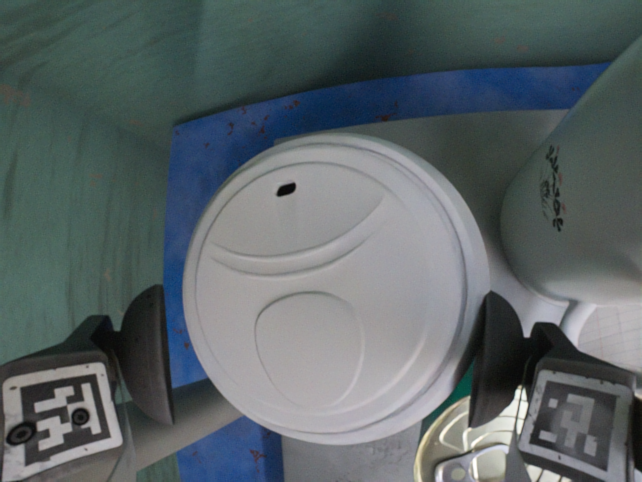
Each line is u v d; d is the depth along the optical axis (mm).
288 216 90
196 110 450
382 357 79
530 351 80
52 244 348
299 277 87
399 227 81
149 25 270
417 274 79
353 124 366
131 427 140
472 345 83
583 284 131
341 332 82
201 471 369
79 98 367
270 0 262
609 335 193
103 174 434
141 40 289
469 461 122
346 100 373
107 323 84
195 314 97
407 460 227
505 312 80
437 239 80
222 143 415
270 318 87
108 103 393
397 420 83
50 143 345
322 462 246
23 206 312
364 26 303
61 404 50
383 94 361
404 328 78
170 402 95
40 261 330
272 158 96
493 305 81
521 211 175
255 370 88
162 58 325
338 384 80
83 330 68
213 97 422
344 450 242
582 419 50
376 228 83
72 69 309
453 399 135
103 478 115
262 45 328
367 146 95
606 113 78
